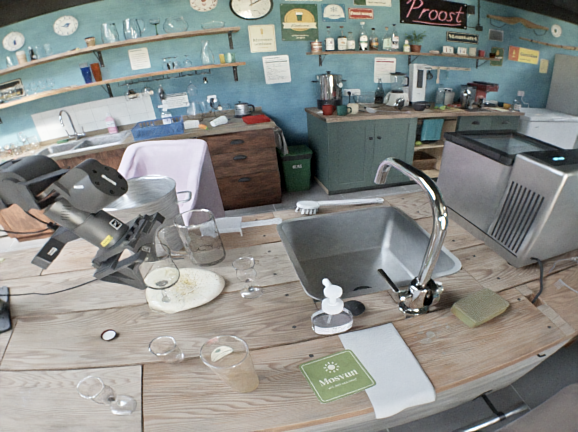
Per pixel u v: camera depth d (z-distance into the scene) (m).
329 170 2.666
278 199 2.805
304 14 2.211
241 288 0.673
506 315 0.542
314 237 0.965
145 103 2.444
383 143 2.607
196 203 1.590
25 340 0.526
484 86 2.665
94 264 0.414
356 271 0.946
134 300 0.645
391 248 1.013
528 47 2.716
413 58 2.649
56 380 0.446
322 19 2.267
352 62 2.586
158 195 0.829
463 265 0.691
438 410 0.942
